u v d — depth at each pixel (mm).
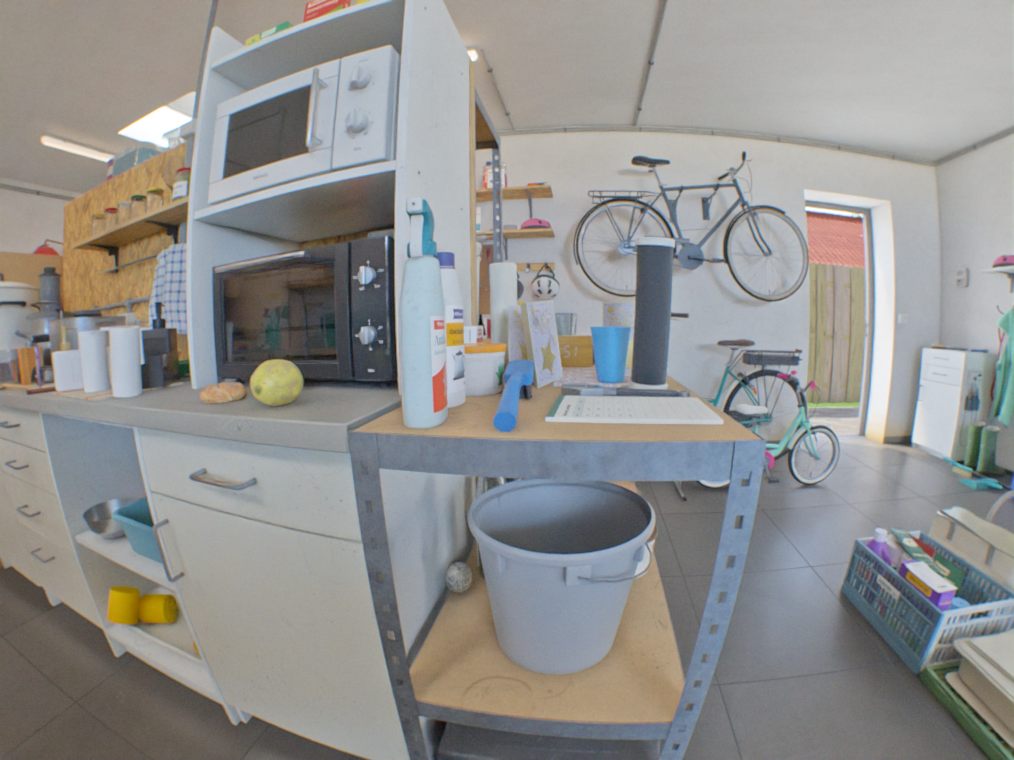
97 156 2099
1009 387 1717
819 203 2876
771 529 1759
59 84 1331
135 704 728
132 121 1913
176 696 797
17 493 879
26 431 792
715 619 406
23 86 1236
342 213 884
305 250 685
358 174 654
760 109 2264
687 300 2983
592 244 3063
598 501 734
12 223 2122
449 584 791
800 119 2266
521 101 2548
